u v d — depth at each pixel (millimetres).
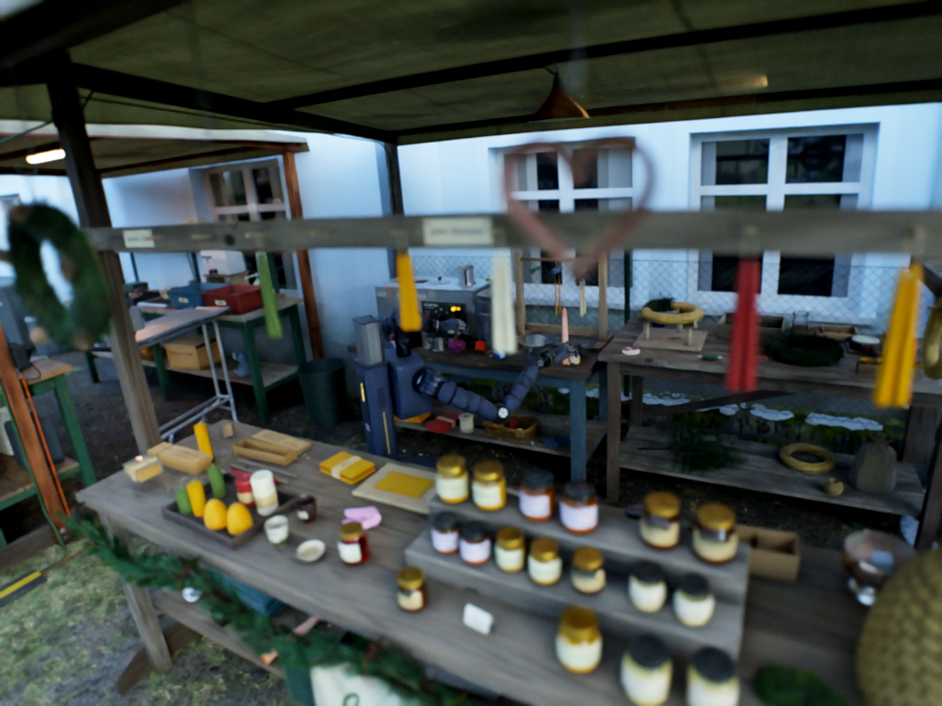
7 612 2349
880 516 2574
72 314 1075
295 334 4339
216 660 2068
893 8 1507
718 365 2416
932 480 2157
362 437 3834
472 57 2037
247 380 4200
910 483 2474
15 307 6391
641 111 2901
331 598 1270
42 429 2855
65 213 1053
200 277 5173
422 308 3407
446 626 1169
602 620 1106
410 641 1139
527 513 1290
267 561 1409
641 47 1856
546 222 1007
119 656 2100
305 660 1244
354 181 4008
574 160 540
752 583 1209
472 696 1540
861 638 943
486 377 3059
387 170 3710
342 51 1849
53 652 2128
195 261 4842
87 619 2299
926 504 2193
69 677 2009
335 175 4074
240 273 4393
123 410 4578
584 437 2915
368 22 1616
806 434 3054
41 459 2689
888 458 2375
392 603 1244
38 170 4829
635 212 538
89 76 1792
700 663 916
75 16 845
